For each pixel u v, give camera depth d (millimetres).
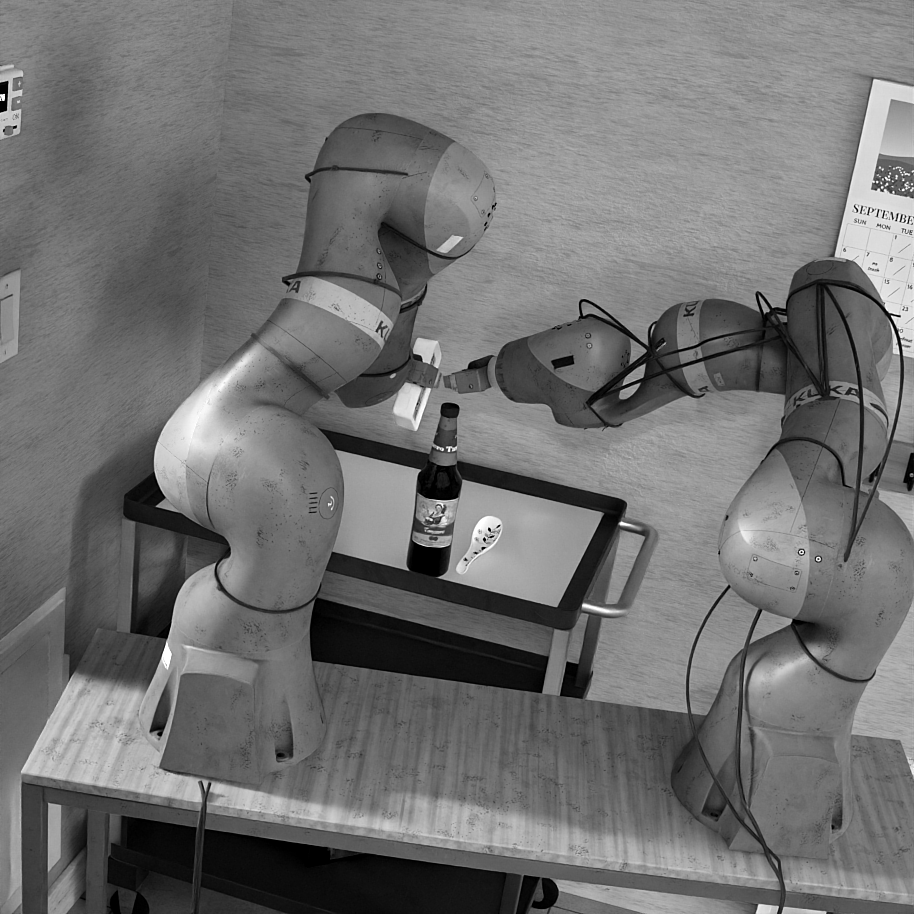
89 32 2126
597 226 2545
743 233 2482
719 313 2160
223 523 1799
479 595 2284
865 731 2736
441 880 2747
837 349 1990
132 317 2503
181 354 2740
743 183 2453
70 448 2394
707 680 2786
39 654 2432
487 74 2504
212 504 1792
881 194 2386
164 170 2484
